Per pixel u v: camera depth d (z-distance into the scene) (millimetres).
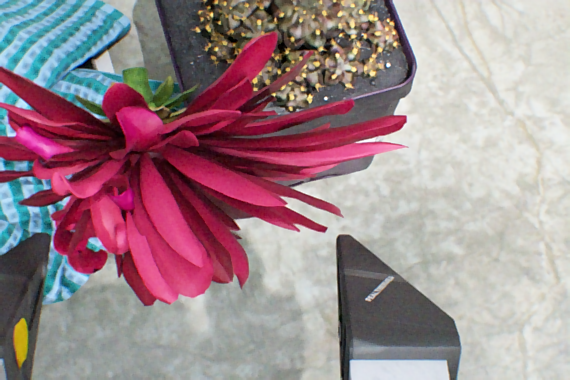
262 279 522
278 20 450
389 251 526
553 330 507
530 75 565
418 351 260
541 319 509
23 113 303
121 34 563
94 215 309
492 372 499
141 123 287
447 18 582
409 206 536
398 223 532
